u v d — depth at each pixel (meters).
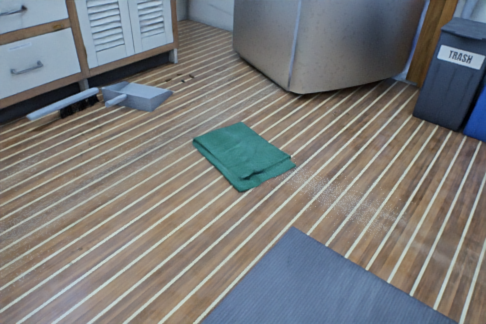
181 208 1.021
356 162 1.223
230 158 1.203
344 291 0.815
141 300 0.788
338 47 1.469
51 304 0.770
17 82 1.291
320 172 1.173
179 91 1.629
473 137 1.366
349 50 1.498
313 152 1.264
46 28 1.294
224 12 2.329
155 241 0.923
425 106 1.437
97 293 0.798
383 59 1.620
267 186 1.108
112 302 0.781
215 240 0.930
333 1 1.341
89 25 1.421
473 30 1.264
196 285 0.822
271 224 0.980
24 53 1.269
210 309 0.775
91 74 1.517
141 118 1.424
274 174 1.150
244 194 1.076
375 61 1.601
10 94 1.288
